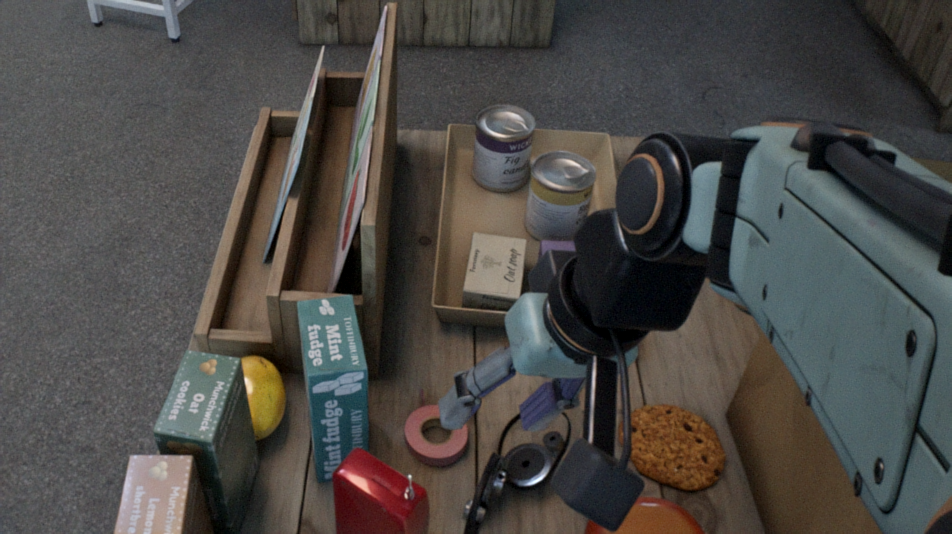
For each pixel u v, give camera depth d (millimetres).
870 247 148
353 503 602
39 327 2098
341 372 622
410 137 1082
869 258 148
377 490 583
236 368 631
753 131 252
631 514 613
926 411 116
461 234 932
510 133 945
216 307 822
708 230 277
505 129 951
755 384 663
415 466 717
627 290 328
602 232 341
